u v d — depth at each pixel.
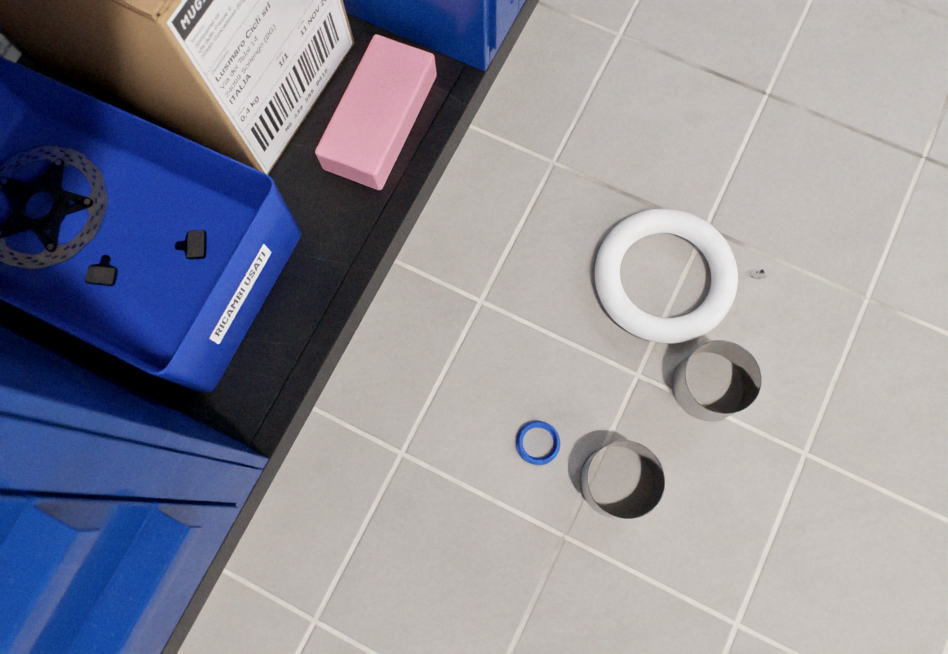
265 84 0.707
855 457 0.860
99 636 0.499
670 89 0.982
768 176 0.948
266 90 0.713
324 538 0.858
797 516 0.846
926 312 0.898
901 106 0.965
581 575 0.838
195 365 0.671
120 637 0.498
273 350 0.749
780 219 0.933
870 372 0.883
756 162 0.953
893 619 0.816
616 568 0.839
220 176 0.730
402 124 0.766
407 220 0.794
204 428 0.678
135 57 0.638
